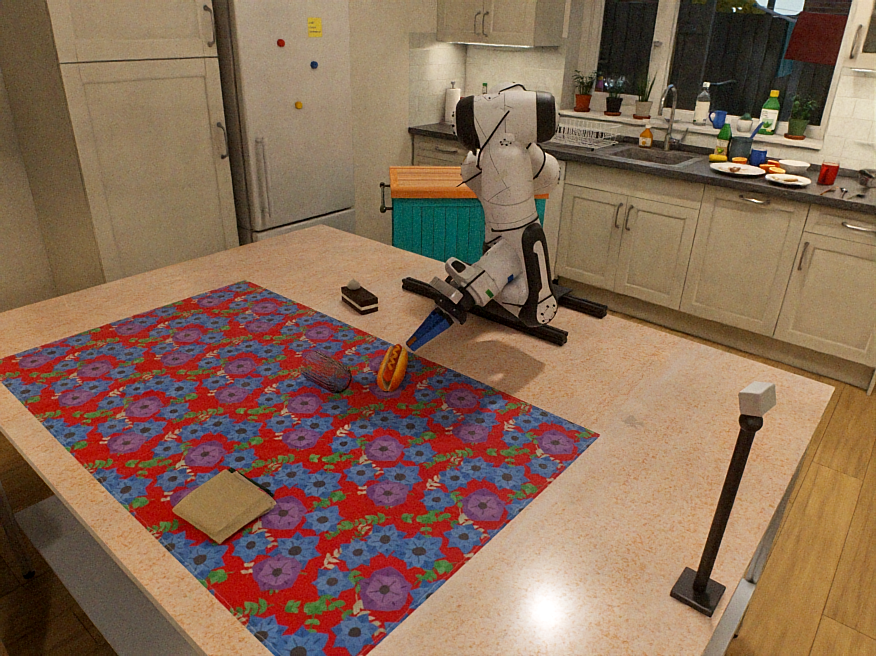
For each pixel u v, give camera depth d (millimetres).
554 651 791
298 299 1764
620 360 1493
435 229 2755
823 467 2480
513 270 1396
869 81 3022
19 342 1491
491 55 4321
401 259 2079
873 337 2884
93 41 2056
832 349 3018
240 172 2670
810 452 2568
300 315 1668
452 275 1428
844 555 2055
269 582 876
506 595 869
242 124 2549
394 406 1288
